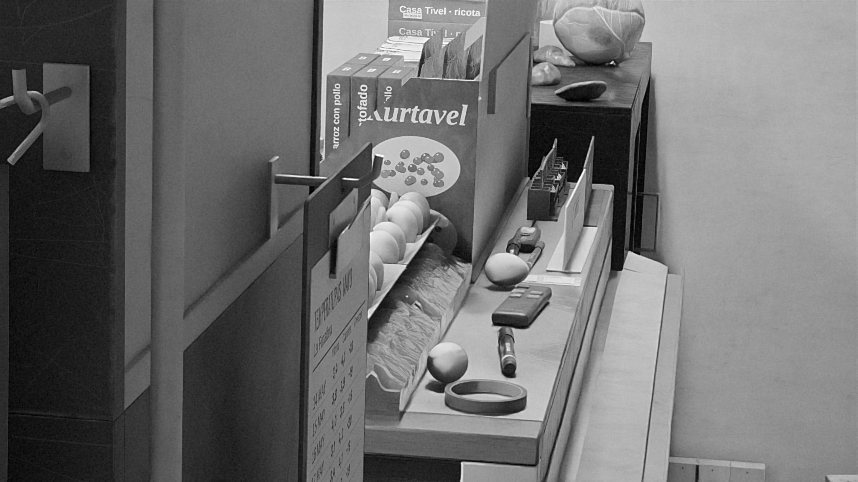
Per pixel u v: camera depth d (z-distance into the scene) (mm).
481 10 3824
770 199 4500
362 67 3245
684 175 4514
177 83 980
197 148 1150
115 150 976
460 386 2177
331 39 4557
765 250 4523
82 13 965
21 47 972
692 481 4601
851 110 4440
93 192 981
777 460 4612
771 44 4435
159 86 981
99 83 971
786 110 4458
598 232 3030
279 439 1413
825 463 4599
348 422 1397
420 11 3839
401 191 2662
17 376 1005
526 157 3430
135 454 1045
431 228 2559
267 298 1344
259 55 1294
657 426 2539
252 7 1266
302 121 1445
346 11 4540
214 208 1199
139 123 1029
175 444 1017
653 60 4475
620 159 3459
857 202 4476
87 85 969
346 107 3145
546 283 2691
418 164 2652
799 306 4537
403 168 2655
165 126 983
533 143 3473
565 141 3465
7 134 981
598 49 3942
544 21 4162
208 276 1195
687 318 4576
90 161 979
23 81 903
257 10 1280
